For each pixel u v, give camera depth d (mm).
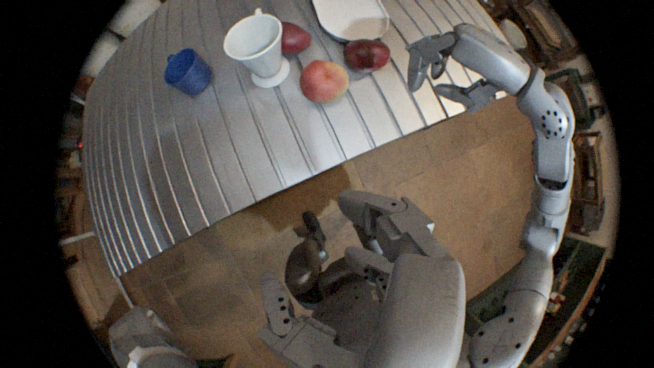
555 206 149
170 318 1193
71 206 1033
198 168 378
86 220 1080
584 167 851
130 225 373
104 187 360
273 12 374
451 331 58
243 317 1217
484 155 1232
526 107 128
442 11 380
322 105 384
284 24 306
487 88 164
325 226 1207
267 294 115
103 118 343
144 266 1159
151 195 374
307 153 399
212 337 1218
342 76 319
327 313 297
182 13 352
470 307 1202
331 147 389
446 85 211
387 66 384
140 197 372
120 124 354
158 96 360
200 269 1185
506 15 1019
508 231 1280
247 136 380
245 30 264
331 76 312
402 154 1205
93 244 1102
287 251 1205
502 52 115
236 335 1224
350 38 363
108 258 371
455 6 380
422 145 1207
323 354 79
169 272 1174
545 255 175
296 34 313
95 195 359
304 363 75
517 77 119
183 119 369
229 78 370
